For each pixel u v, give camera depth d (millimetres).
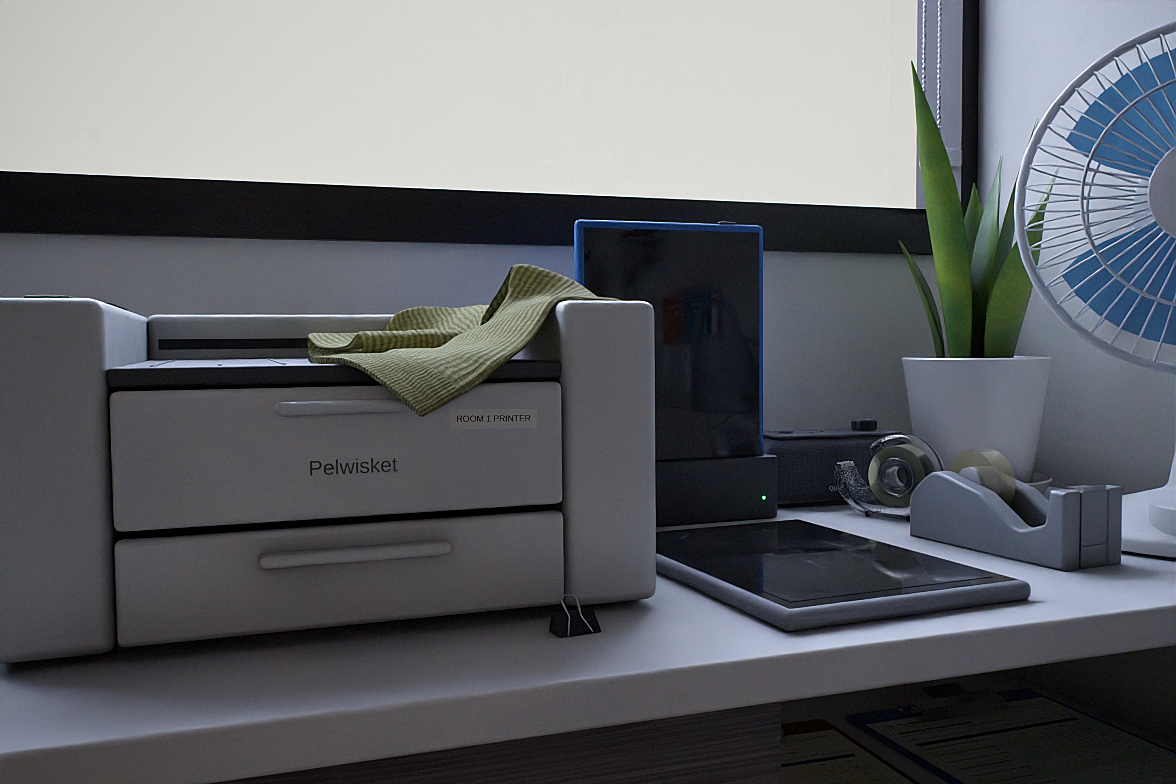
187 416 523
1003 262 1019
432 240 1002
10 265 891
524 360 616
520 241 1032
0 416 497
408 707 460
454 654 530
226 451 530
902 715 1019
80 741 418
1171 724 954
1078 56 1085
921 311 1212
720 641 548
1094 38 1064
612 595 610
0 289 890
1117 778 867
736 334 912
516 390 581
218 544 530
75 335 507
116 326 567
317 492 546
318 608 548
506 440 580
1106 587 658
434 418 566
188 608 526
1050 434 1136
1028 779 867
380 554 546
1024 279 991
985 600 613
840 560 688
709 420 907
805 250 1142
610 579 608
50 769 412
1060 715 1013
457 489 572
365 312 995
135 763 423
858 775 878
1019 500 787
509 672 500
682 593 653
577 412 597
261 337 812
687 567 675
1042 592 647
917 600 593
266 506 538
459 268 1024
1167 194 740
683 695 506
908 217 1185
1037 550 721
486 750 499
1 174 941
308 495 545
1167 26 770
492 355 575
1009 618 588
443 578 570
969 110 1226
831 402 1176
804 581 629
